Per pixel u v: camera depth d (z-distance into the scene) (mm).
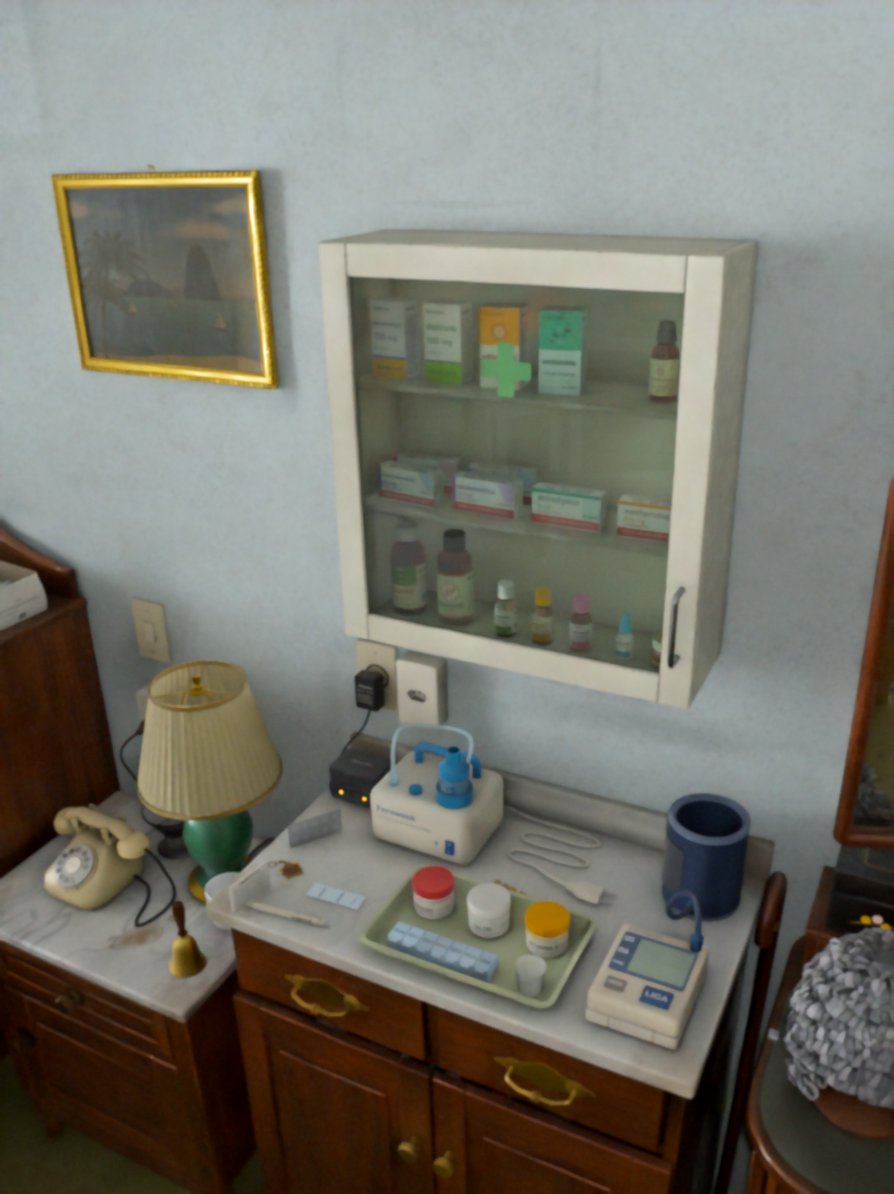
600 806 1592
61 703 1979
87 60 1528
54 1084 1931
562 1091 1308
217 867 1786
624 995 1246
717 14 1128
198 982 1644
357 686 1695
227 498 1731
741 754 1470
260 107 1428
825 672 1366
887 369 1189
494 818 1593
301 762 1893
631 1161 1298
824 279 1184
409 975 1356
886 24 1058
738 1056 1686
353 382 1334
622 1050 1235
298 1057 1552
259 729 1716
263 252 1500
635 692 1315
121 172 1572
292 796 1940
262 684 1862
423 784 1577
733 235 1211
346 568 1453
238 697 1670
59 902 1820
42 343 1793
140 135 1537
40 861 1924
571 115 1243
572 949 1385
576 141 1252
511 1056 1328
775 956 1576
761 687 1417
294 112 1408
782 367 1243
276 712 1873
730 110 1160
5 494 1991
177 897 1828
